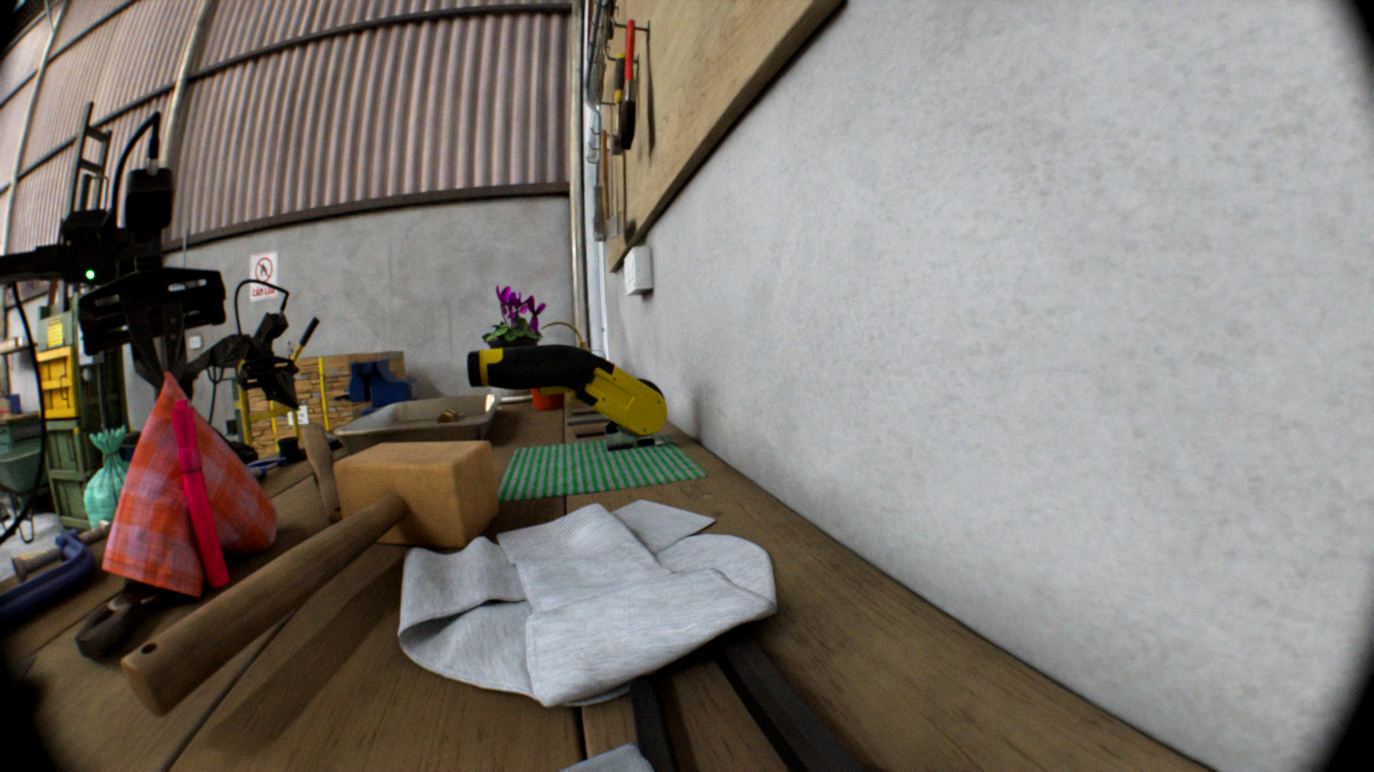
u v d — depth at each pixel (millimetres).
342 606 187
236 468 224
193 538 160
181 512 154
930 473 195
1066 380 123
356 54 2172
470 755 110
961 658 142
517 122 2532
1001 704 111
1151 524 87
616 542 268
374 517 231
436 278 2435
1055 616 119
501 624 191
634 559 252
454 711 130
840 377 268
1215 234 65
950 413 182
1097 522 108
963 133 156
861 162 227
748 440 419
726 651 157
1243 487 57
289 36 1952
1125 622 90
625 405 518
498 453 554
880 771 100
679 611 167
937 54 159
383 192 2323
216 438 214
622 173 953
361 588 209
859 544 252
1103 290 106
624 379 514
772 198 335
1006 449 151
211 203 1888
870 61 203
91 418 1107
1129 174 90
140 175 155
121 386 1397
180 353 209
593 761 113
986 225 153
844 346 262
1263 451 52
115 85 1286
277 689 111
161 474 150
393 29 2226
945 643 154
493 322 2549
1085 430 115
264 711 96
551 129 2599
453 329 2479
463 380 2506
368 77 2221
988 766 87
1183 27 56
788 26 242
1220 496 64
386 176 2322
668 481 420
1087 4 85
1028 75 118
